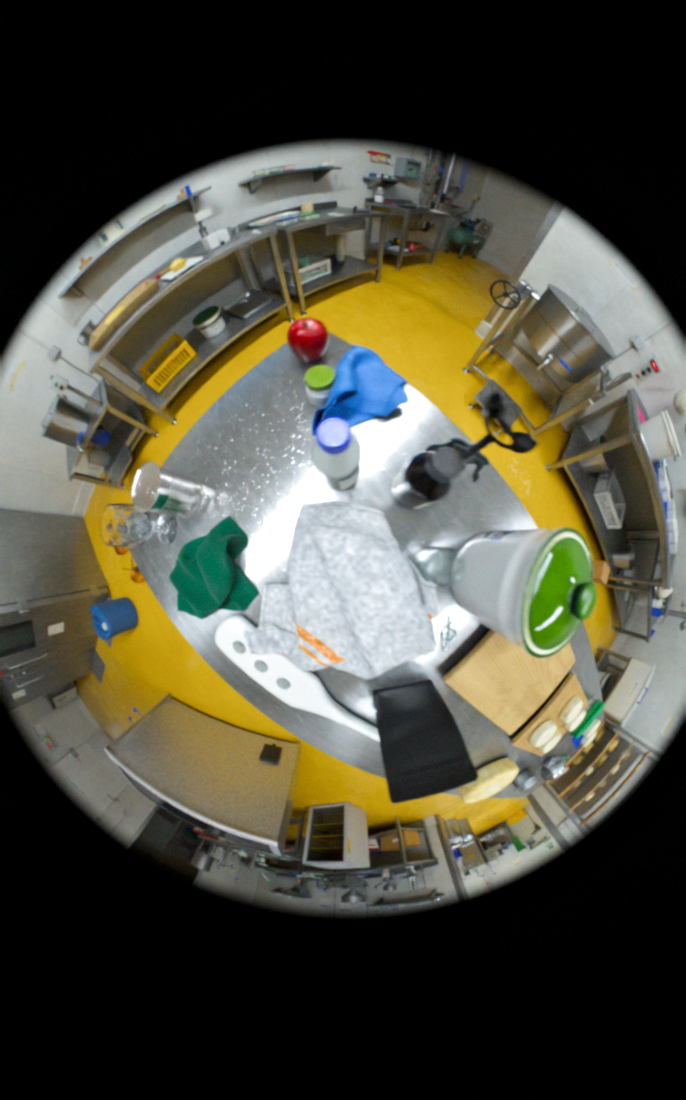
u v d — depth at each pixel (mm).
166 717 894
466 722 321
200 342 1046
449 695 324
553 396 1148
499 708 292
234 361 1262
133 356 824
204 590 316
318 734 321
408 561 321
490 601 214
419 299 1293
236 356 1264
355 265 1083
